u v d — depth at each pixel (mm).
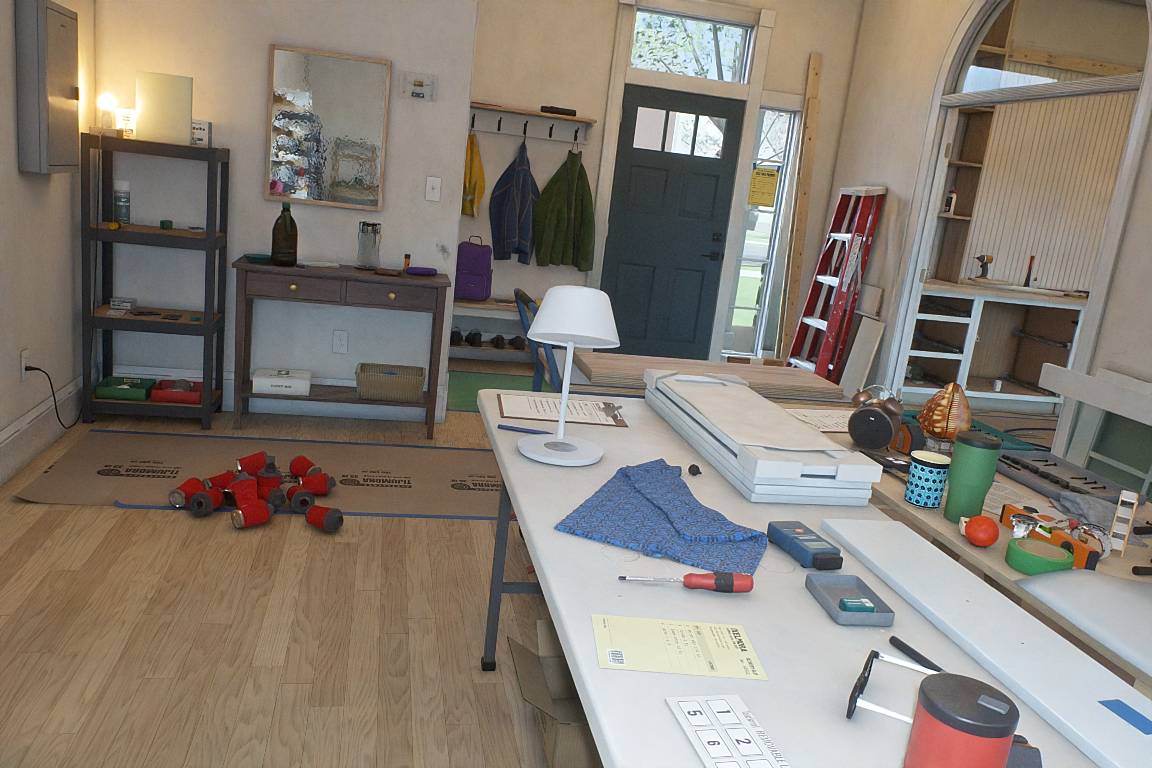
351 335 4602
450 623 2706
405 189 4480
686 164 6469
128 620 2513
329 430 4436
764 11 6287
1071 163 7069
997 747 773
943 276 6969
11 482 3358
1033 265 7226
